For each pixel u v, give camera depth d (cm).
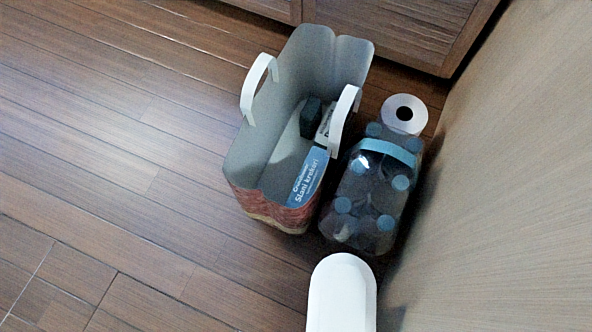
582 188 29.3
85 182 109.9
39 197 108.6
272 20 128.7
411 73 120.6
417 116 90.3
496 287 36.4
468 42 94.7
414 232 84.0
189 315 97.0
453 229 57.0
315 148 98.4
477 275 41.8
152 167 111.1
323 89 110.6
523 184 39.7
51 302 98.7
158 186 109.1
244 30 127.5
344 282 60.3
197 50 125.0
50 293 99.5
